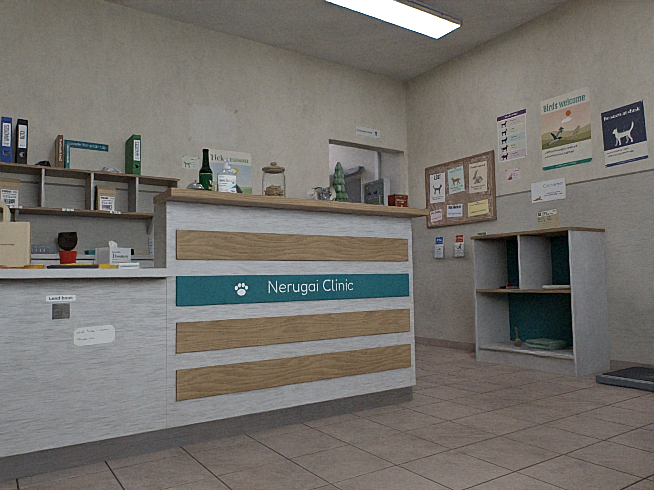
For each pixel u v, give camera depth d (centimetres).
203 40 442.4
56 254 339.0
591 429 233.3
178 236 221.0
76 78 384.5
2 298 185.3
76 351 197.6
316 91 504.6
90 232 383.5
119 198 396.4
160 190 414.2
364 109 537.0
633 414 257.0
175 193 209.4
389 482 176.8
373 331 276.7
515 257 447.0
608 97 383.5
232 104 453.9
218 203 230.8
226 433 230.9
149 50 416.1
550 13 424.7
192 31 437.4
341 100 521.0
